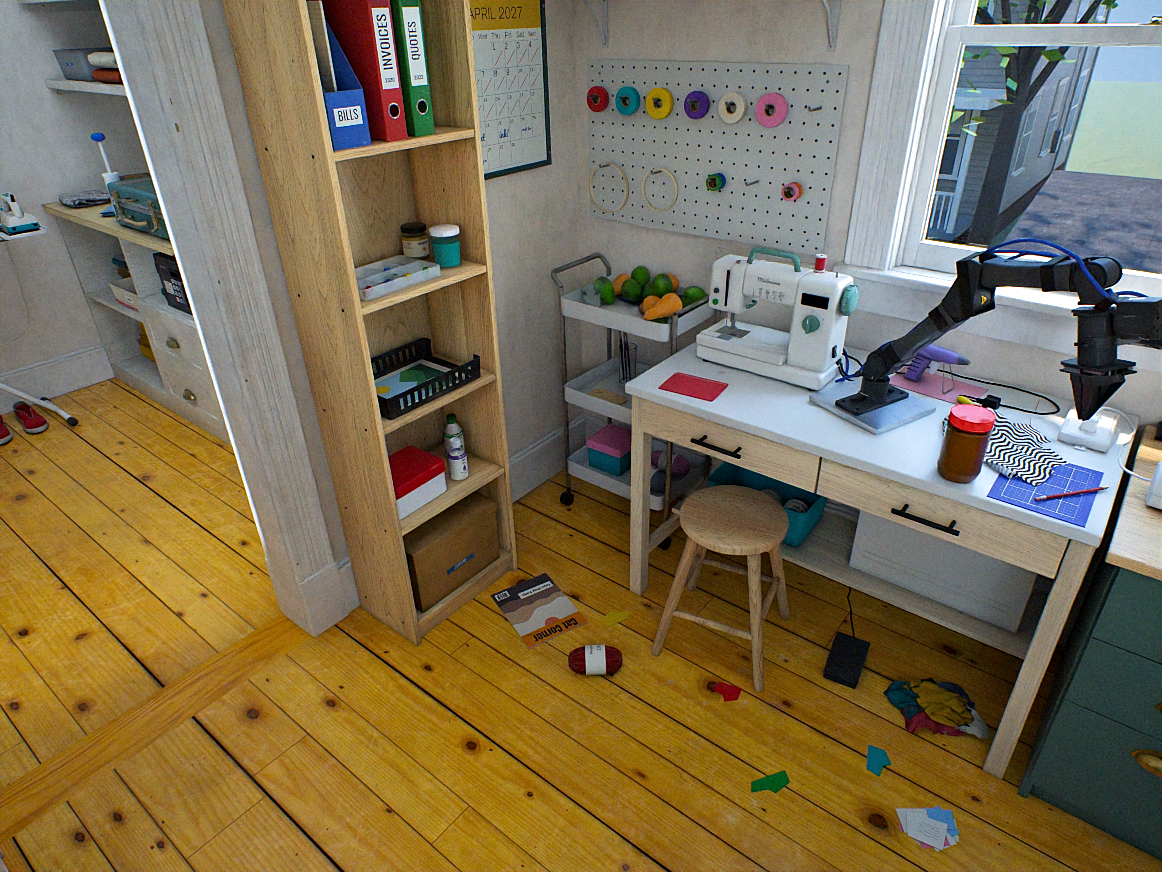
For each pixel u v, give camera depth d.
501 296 2.492
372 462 1.930
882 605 2.330
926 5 1.748
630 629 2.262
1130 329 1.309
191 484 3.016
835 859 1.642
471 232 1.962
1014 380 1.978
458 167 1.895
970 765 1.837
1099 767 1.587
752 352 2.011
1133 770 1.542
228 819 1.753
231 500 2.910
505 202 2.378
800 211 2.137
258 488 2.046
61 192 3.525
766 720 1.965
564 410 2.644
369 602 2.308
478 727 1.964
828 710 1.988
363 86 1.624
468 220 1.951
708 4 2.087
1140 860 1.627
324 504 2.167
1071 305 1.798
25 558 2.621
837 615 2.296
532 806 1.766
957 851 1.652
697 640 2.218
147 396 3.724
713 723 1.960
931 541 2.001
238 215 1.706
